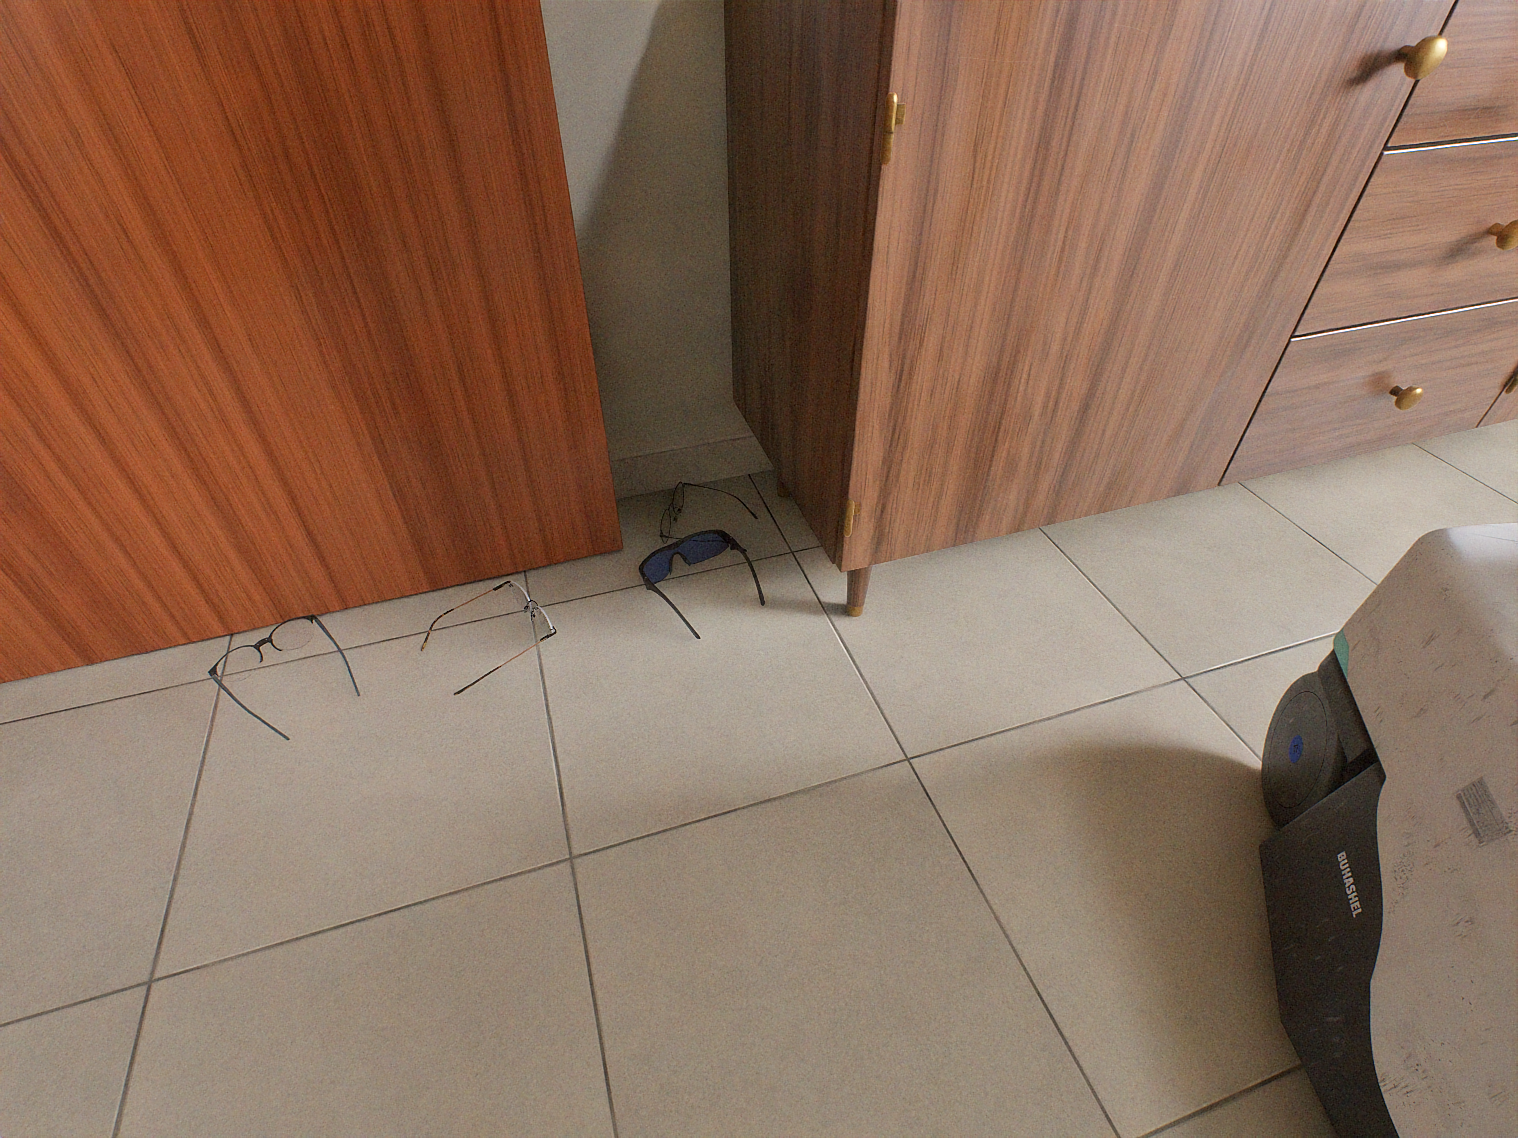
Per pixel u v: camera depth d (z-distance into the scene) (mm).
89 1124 655
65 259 743
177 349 823
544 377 978
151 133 705
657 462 1282
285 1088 675
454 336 909
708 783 900
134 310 788
